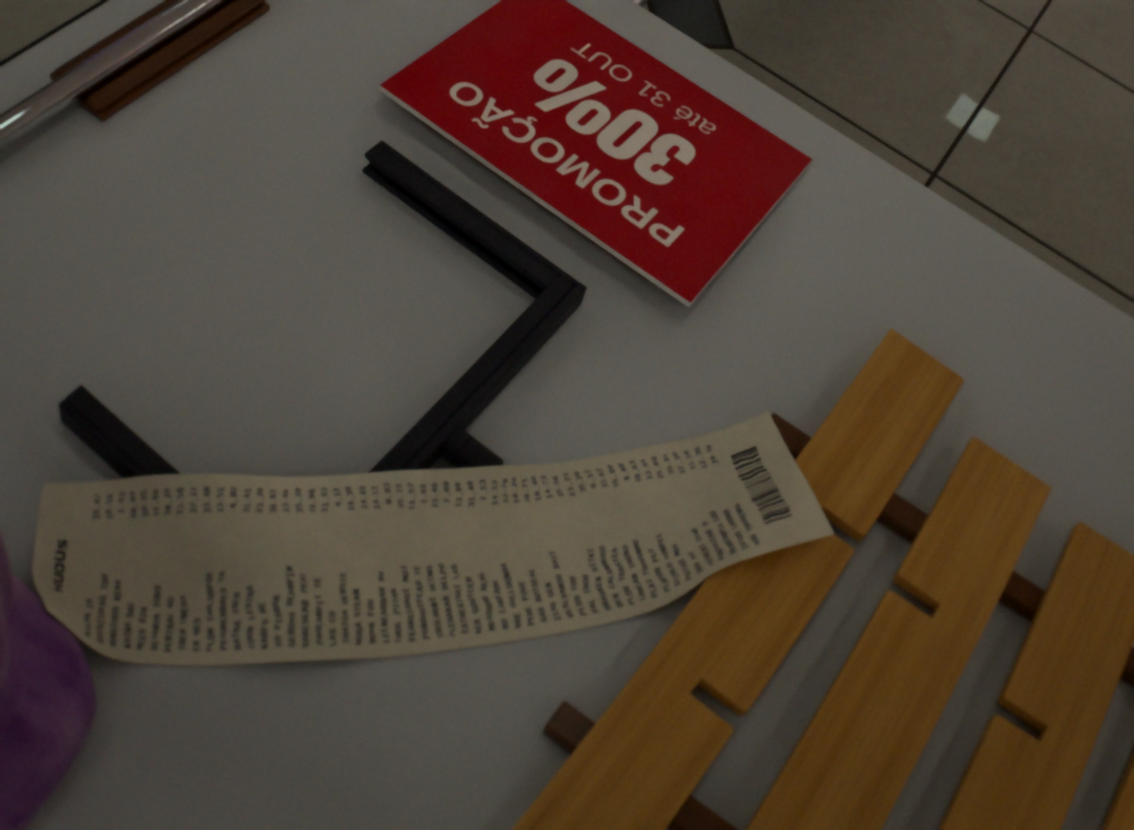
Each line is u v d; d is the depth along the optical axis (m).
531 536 0.419
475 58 0.558
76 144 0.491
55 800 0.330
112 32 0.535
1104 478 0.480
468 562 0.408
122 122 0.503
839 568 0.420
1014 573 0.437
